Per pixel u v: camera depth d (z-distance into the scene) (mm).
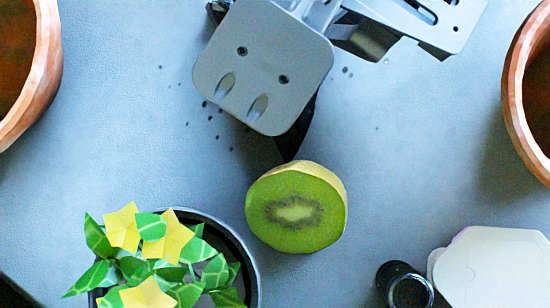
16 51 586
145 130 588
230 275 482
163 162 587
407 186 581
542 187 578
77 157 589
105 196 587
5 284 643
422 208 580
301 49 393
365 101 585
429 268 574
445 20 454
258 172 585
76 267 585
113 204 587
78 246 586
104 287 521
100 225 485
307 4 396
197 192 585
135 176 587
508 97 478
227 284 482
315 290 580
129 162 588
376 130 584
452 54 451
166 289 463
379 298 578
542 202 578
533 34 496
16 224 588
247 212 558
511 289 545
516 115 476
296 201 545
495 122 581
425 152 582
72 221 587
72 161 589
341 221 542
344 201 539
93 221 470
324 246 552
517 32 490
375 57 489
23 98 464
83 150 589
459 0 458
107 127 589
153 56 591
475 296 545
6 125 464
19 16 587
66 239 586
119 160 588
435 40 450
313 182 538
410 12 467
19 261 587
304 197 543
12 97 584
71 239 586
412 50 586
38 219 588
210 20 591
